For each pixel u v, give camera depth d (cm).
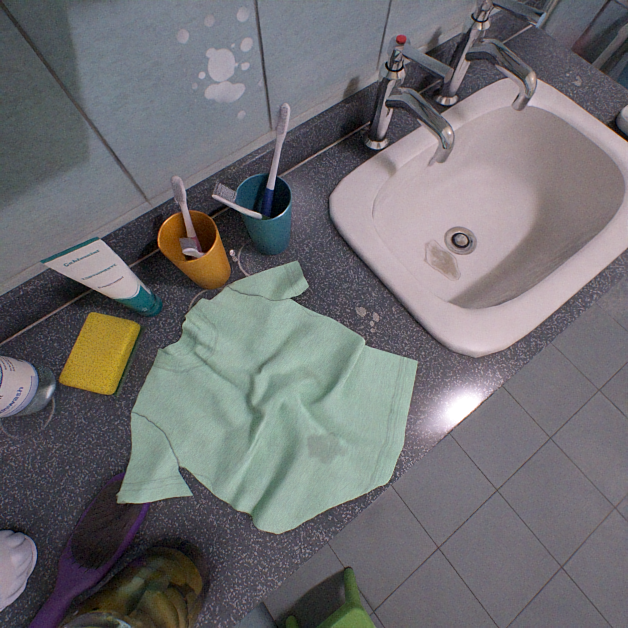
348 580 98.7
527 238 62.2
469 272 60.3
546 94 55.1
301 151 49.6
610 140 52.2
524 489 113.1
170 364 40.8
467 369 42.0
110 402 40.4
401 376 41.4
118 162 34.7
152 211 41.9
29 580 34.7
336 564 105.9
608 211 51.2
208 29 29.8
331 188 50.5
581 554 107.2
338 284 45.5
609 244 46.3
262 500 36.2
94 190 35.3
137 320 43.7
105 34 25.6
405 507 111.2
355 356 40.1
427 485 113.2
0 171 28.5
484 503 111.7
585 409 121.5
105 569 33.8
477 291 58.7
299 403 39.7
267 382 39.7
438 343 43.0
